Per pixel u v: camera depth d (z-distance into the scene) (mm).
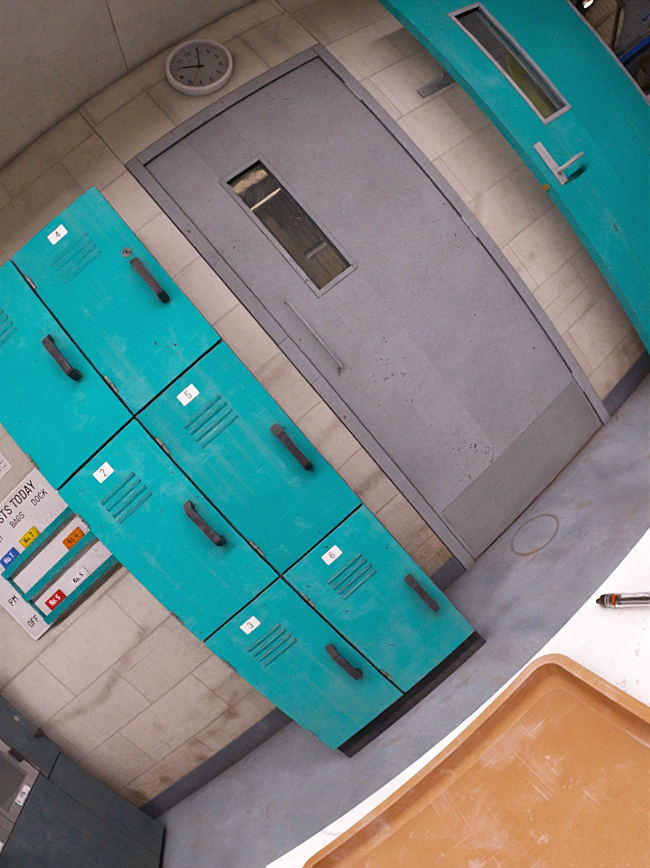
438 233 1751
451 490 1831
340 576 1286
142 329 1139
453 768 337
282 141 1607
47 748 1405
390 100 1671
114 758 1628
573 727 300
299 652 1278
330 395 1702
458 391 1809
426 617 1348
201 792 1675
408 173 1711
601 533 1462
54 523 1502
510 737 332
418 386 1775
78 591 1532
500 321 1826
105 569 1549
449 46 1398
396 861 291
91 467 1135
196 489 1195
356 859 312
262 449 1221
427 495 1812
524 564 1635
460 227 1768
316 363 1694
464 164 1750
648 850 187
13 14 871
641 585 366
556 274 1863
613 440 1821
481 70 1428
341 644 1301
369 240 1700
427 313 1763
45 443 1106
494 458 1860
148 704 1646
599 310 1919
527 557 1655
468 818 290
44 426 1103
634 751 249
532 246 1832
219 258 1590
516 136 1470
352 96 1644
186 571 1202
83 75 1303
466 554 1854
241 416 1205
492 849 255
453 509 1837
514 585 1581
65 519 1510
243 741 1729
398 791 335
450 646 1373
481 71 1428
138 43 1347
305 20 1574
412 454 1789
